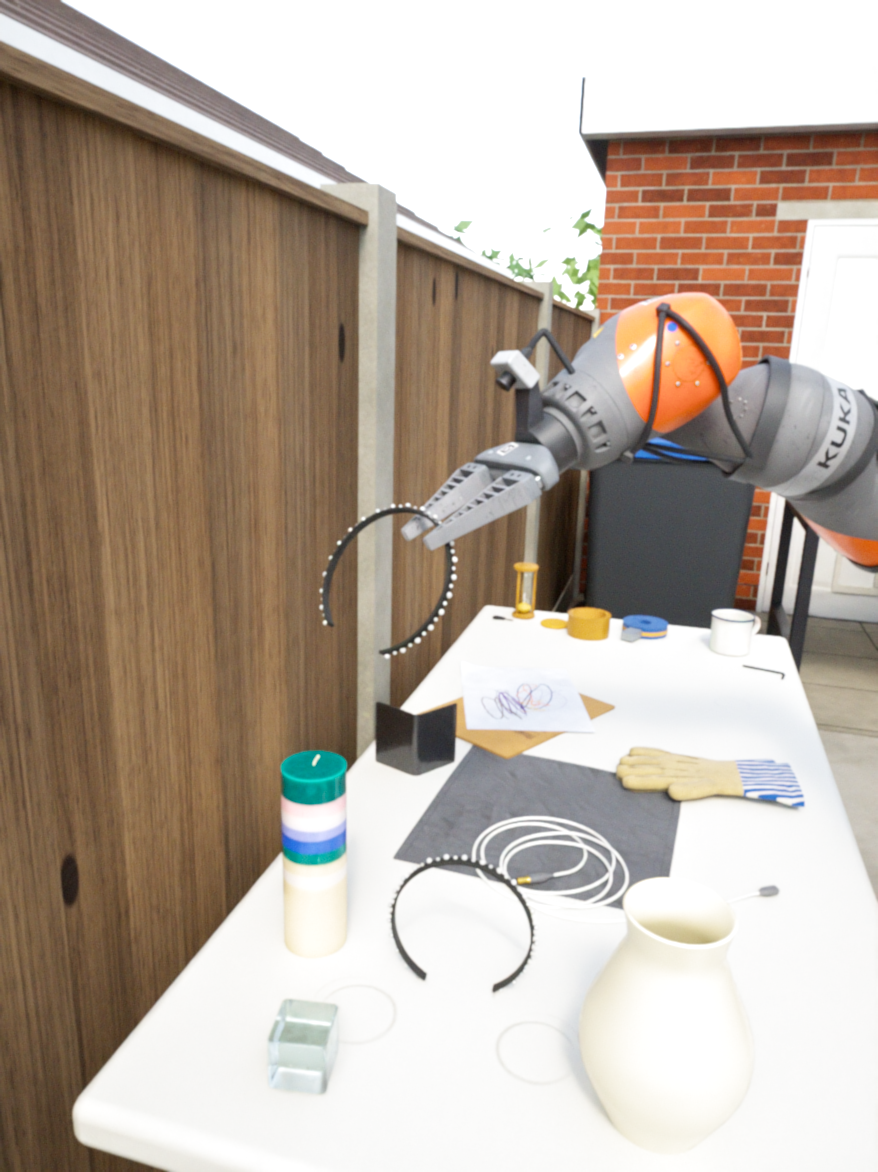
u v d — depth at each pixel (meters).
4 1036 0.736
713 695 1.563
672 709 1.495
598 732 1.394
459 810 1.142
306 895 0.838
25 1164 0.779
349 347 1.323
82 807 0.807
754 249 4.265
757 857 1.055
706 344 0.802
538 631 1.897
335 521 1.334
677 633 1.911
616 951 0.669
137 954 0.923
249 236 0.997
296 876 0.835
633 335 0.814
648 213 4.358
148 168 0.805
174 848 0.971
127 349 0.800
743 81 3.980
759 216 4.223
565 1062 0.740
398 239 1.459
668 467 3.203
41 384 0.700
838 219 4.133
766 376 0.902
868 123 3.913
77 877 0.810
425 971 0.844
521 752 1.311
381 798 1.169
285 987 0.818
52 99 0.677
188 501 0.927
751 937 0.908
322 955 0.858
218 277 0.941
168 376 0.869
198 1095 0.697
